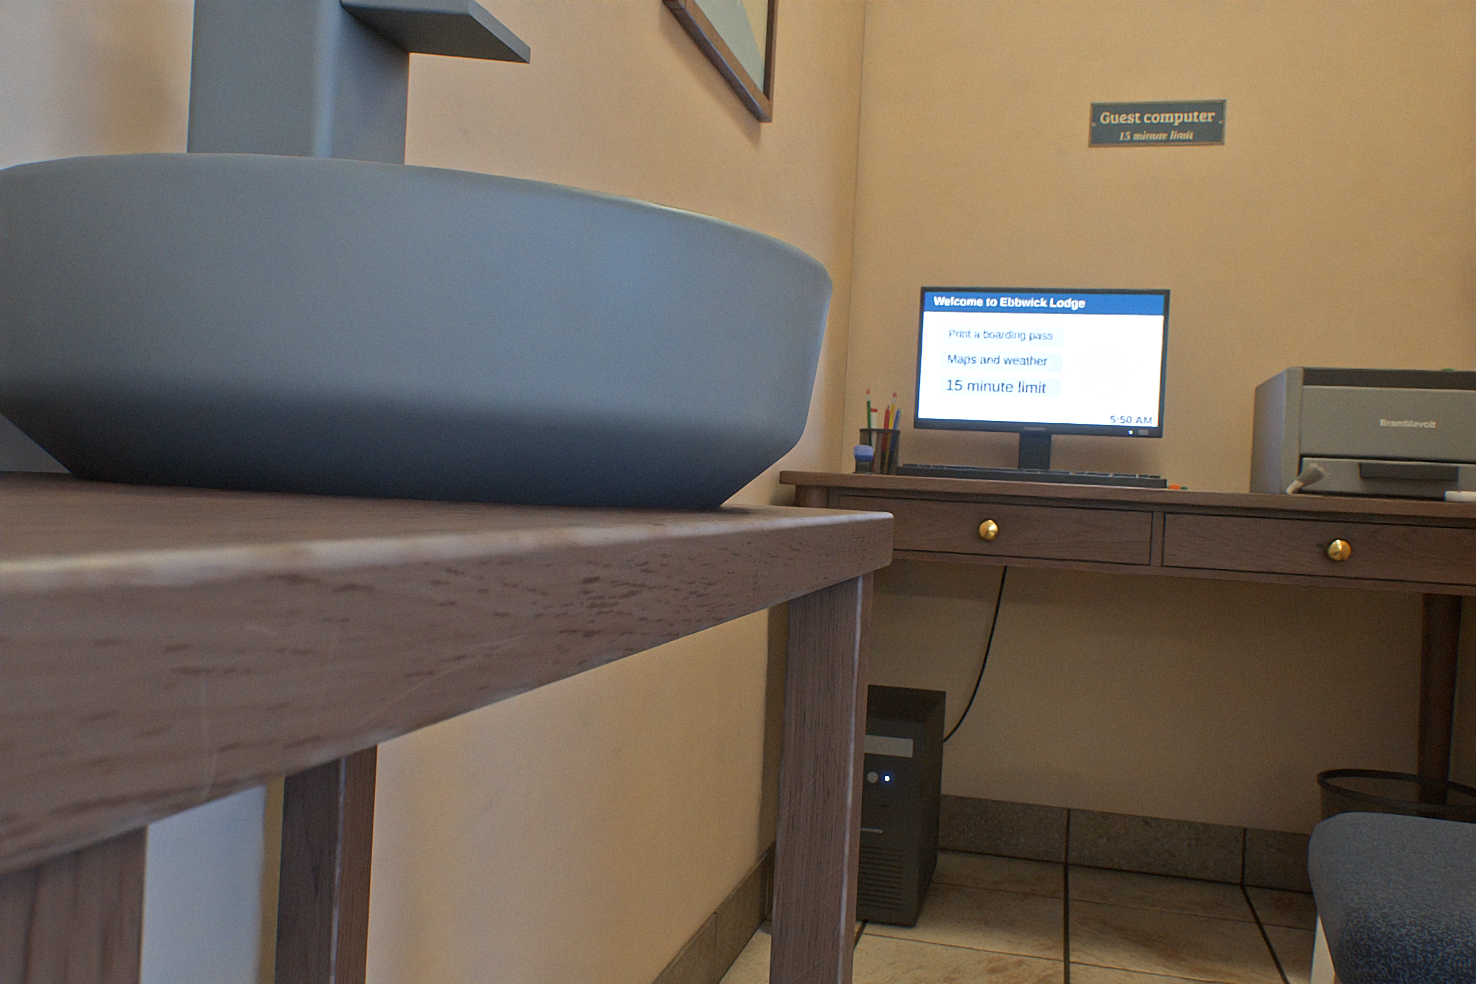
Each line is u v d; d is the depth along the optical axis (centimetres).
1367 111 246.0
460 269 38.6
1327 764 246.7
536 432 41.0
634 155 135.4
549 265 39.6
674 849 163.5
